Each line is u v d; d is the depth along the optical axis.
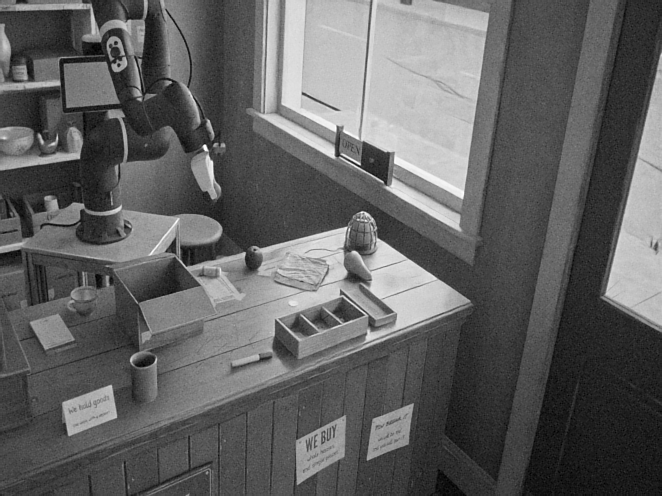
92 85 2.194
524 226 2.339
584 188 2.114
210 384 1.704
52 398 1.599
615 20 1.922
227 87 4.051
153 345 1.814
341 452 2.070
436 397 2.308
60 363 1.720
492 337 2.552
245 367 1.780
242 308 2.037
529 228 2.322
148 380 1.597
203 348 1.839
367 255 2.429
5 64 3.100
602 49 1.963
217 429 1.721
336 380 1.950
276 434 1.864
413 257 2.863
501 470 2.595
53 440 1.477
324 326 1.969
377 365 2.043
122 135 2.195
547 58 2.150
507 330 2.482
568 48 2.080
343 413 2.019
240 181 4.103
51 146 3.251
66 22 3.401
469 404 2.717
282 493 1.964
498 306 2.501
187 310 1.772
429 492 2.490
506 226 2.407
